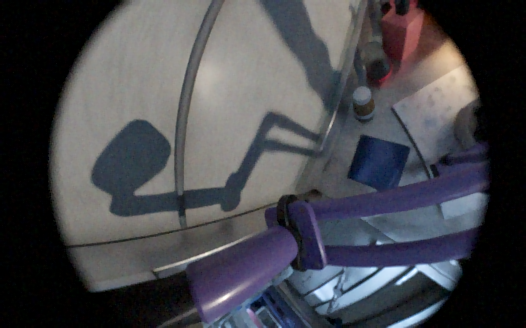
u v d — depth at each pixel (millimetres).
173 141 96
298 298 502
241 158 163
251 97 129
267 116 158
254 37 92
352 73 231
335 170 361
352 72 229
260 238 71
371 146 260
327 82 213
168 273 91
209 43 73
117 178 68
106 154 56
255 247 61
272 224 109
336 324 326
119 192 72
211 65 86
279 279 536
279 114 171
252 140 161
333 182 365
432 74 130
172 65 66
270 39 103
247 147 161
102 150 53
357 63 229
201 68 82
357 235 361
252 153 172
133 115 63
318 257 72
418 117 171
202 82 89
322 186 395
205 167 132
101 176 57
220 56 86
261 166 198
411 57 157
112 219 71
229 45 84
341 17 141
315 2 98
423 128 165
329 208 79
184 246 119
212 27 60
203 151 122
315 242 75
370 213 61
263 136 171
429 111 149
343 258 67
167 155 97
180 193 108
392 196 54
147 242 98
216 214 178
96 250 52
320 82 198
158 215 110
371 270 296
